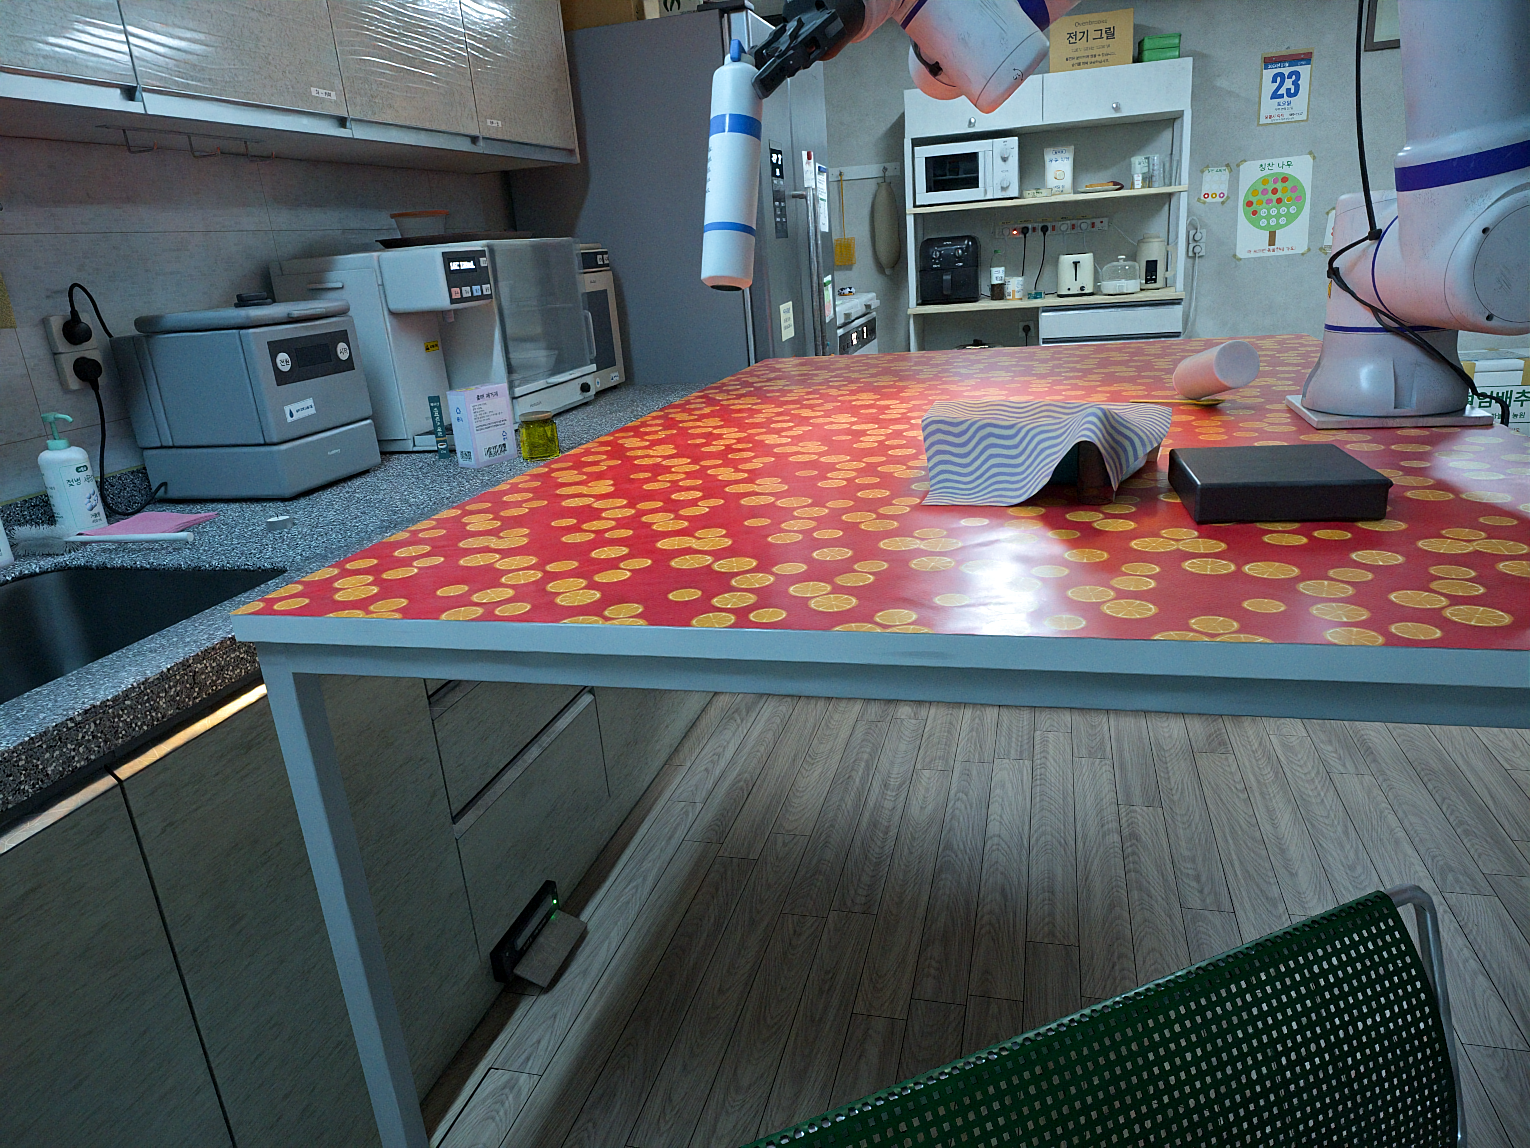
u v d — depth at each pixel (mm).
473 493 1642
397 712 1374
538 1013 1695
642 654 843
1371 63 4337
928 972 1718
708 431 1687
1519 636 685
